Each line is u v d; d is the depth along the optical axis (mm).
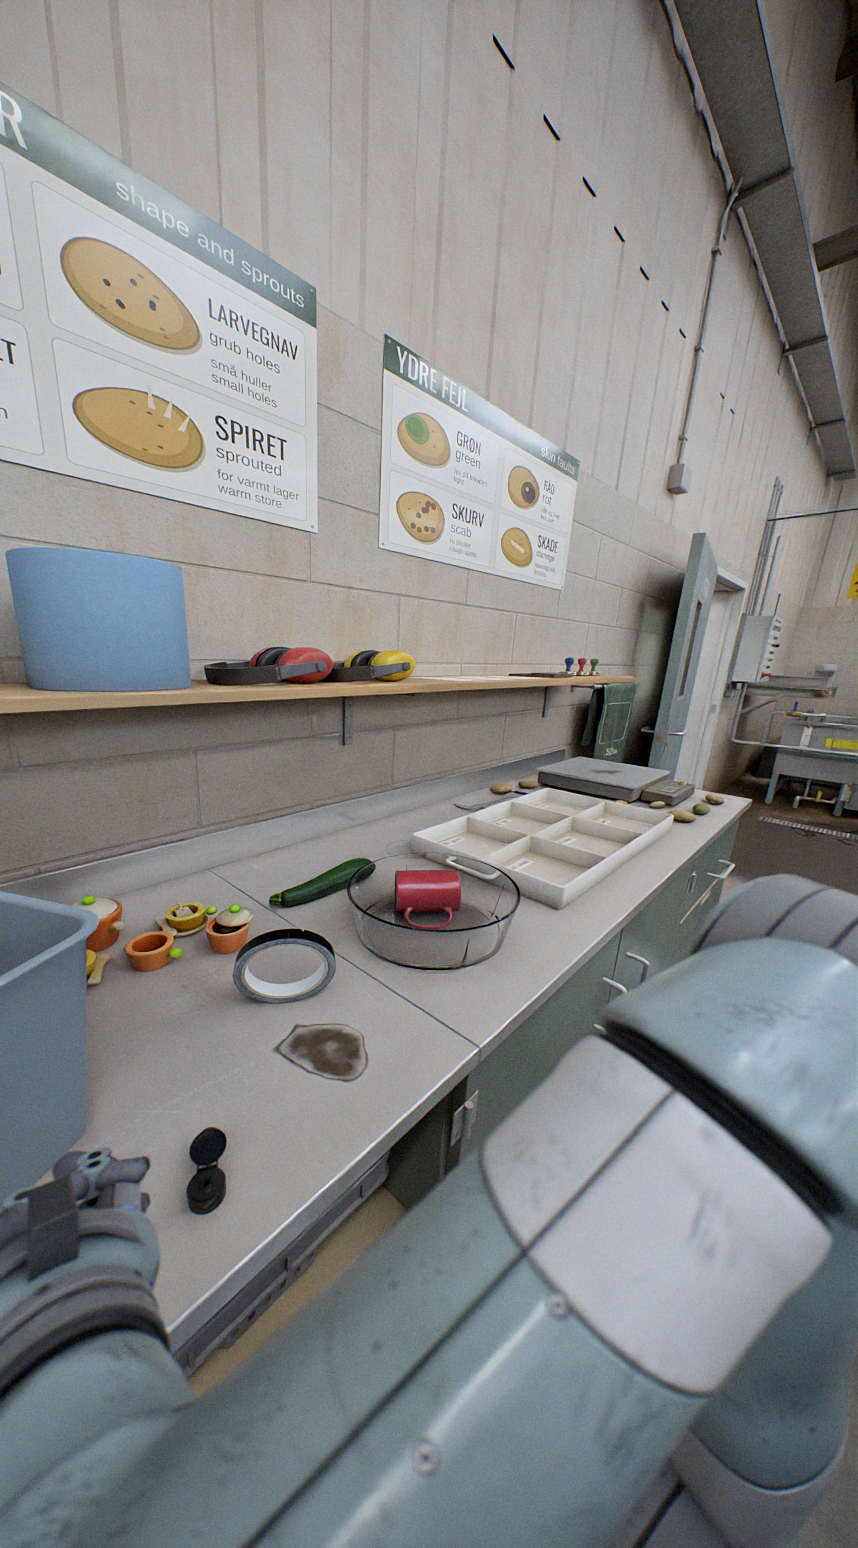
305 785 1091
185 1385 139
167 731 851
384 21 836
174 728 858
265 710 977
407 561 1152
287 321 833
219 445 802
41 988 342
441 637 1297
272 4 719
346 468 981
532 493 1429
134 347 694
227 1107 452
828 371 2972
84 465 685
